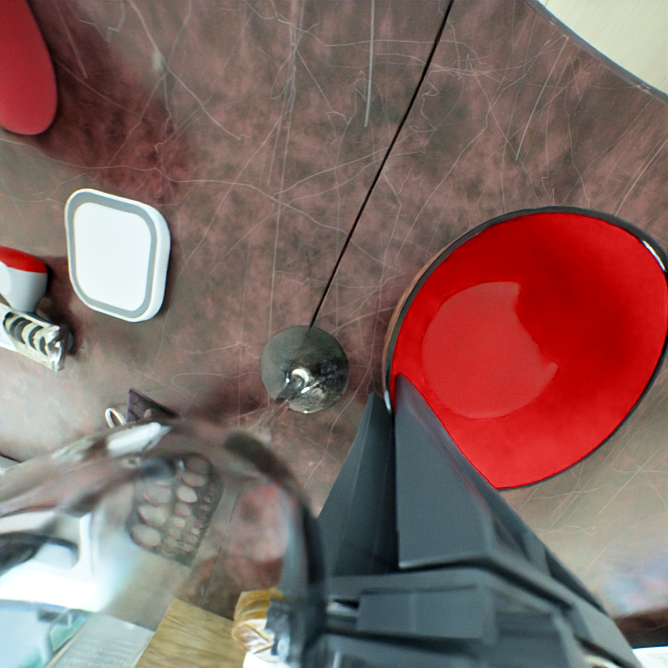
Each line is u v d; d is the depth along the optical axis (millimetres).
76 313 149
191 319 147
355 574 65
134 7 92
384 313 138
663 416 146
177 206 121
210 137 106
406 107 96
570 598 52
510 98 92
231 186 116
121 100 102
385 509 84
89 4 93
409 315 114
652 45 595
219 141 107
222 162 111
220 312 144
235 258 131
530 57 87
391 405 87
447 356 133
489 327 125
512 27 85
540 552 70
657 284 65
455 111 95
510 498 184
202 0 89
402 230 120
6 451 218
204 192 117
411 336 123
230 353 154
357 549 70
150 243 120
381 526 79
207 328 148
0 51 93
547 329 113
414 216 117
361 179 112
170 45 94
